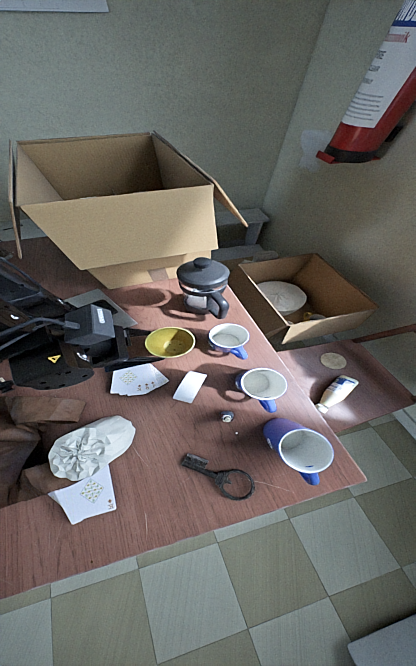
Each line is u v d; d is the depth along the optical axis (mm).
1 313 203
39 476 289
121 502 320
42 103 651
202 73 663
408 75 427
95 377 430
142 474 340
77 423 381
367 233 764
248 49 634
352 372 724
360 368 733
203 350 467
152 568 736
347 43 583
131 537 299
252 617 678
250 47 631
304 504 836
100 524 306
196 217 367
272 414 393
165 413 392
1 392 411
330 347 778
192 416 390
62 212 307
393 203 650
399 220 655
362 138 541
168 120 762
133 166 530
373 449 945
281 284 1011
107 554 289
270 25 598
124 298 549
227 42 611
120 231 354
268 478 339
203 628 665
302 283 1028
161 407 398
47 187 478
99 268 468
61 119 697
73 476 267
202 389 418
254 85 718
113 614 678
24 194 330
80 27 534
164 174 534
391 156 604
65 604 689
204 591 707
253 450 360
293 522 806
